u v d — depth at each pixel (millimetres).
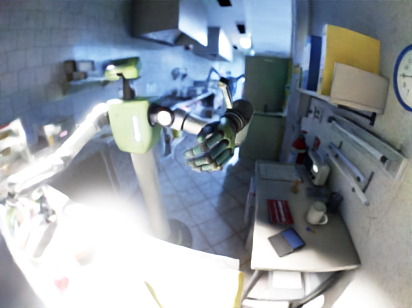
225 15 3217
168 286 367
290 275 888
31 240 351
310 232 641
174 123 755
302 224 692
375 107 472
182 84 4376
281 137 2604
